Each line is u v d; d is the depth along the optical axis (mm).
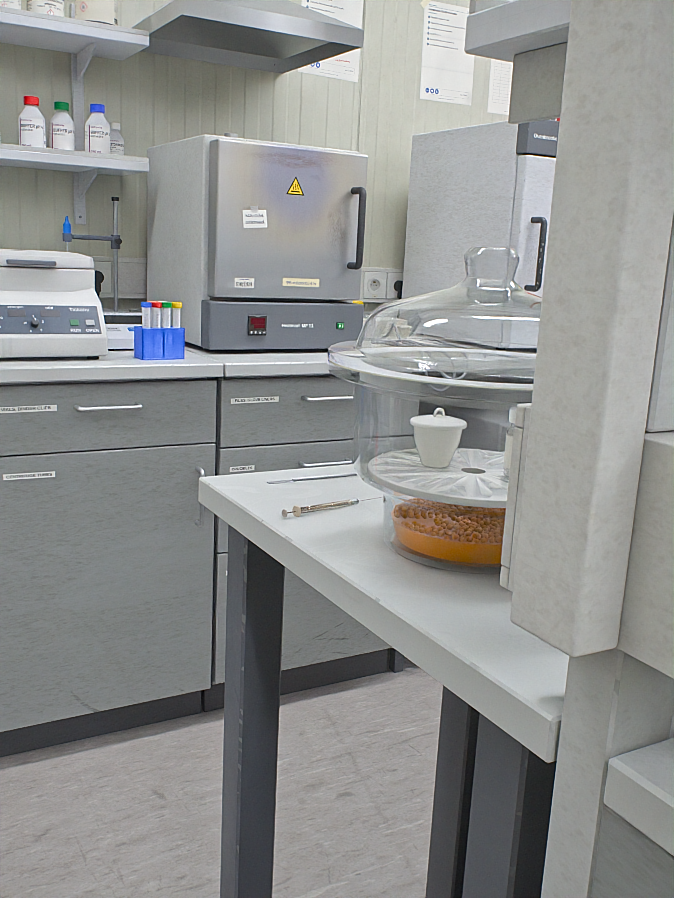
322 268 2182
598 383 411
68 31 2108
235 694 998
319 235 2158
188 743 2099
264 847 1047
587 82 404
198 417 1984
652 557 430
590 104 403
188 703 2212
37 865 1667
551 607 449
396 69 2825
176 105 2514
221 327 2087
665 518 422
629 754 477
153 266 2404
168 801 1878
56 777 1941
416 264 2797
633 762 470
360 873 1690
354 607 704
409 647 638
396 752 2105
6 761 1990
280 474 1027
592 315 411
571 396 426
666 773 461
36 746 2040
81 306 1890
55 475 1855
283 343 2175
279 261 2122
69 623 1942
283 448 2107
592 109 403
